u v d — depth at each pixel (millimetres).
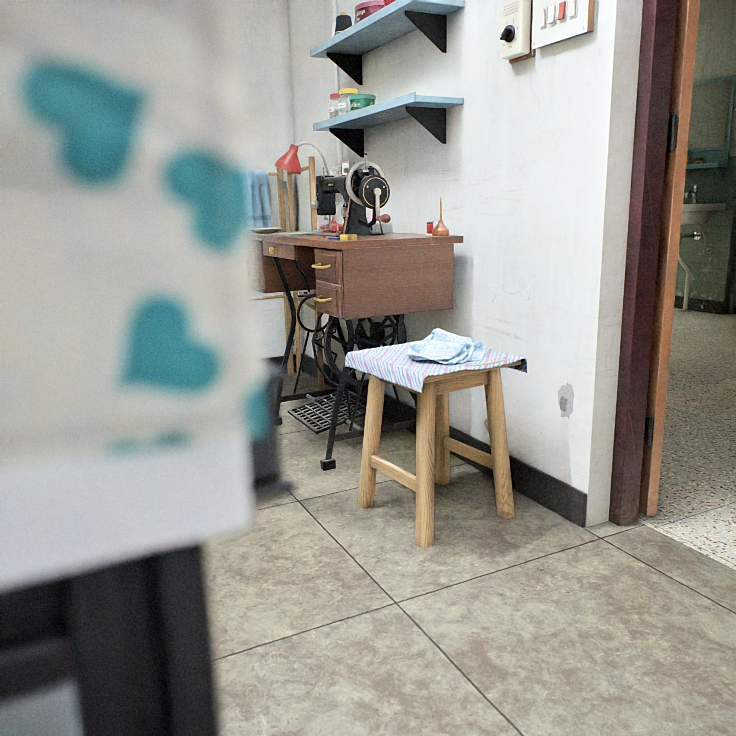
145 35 130
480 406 2188
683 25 1566
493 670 1268
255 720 1157
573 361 1777
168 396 146
